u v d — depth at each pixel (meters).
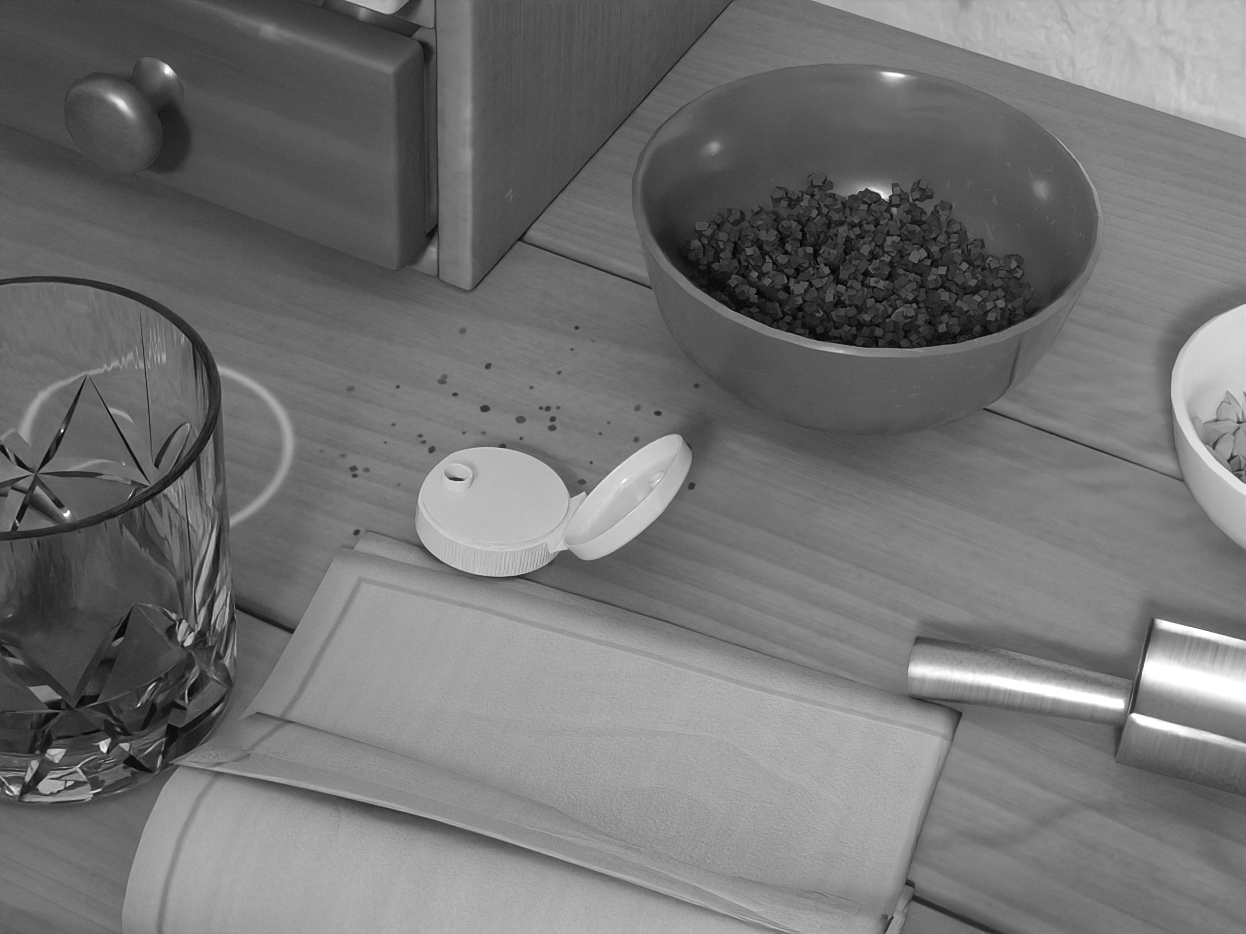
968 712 0.652
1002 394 0.699
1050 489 0.712
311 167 0.732
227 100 0.731
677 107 0.834
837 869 0.601
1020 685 0.638
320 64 0.705
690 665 0.656
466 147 0.724
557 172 0.788
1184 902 0.611
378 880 0.566
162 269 0.764
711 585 0.680
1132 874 0.617
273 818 0.576
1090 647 0.670
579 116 0.788
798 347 0.664
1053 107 0.842
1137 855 0.621
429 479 0.683
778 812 0.618
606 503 0.686
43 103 0.770
